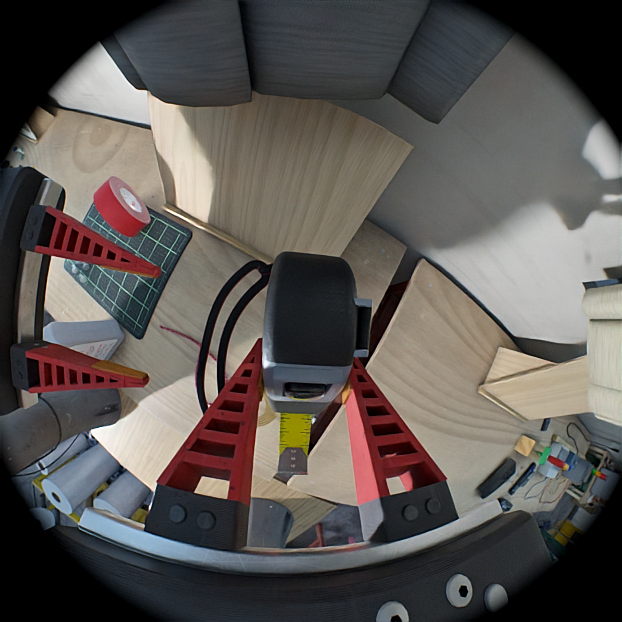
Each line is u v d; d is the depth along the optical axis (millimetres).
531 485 567
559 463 360
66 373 52
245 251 414
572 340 301
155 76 61
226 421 54
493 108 111
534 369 350
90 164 362
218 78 68
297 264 71
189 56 52
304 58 66
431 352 472
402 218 405
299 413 107
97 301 379
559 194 131
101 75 191
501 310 455
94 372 59
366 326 68
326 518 1259
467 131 154
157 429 475
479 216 263
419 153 229
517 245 251
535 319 367
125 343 394
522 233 224
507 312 440
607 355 109
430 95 87
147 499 970
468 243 340
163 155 277
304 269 70
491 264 342
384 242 458
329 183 247
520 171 150
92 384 59
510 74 73
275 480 513
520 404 459
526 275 287
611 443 503
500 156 153
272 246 392
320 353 64
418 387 469
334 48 60
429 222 363
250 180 283
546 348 421
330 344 64
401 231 453
